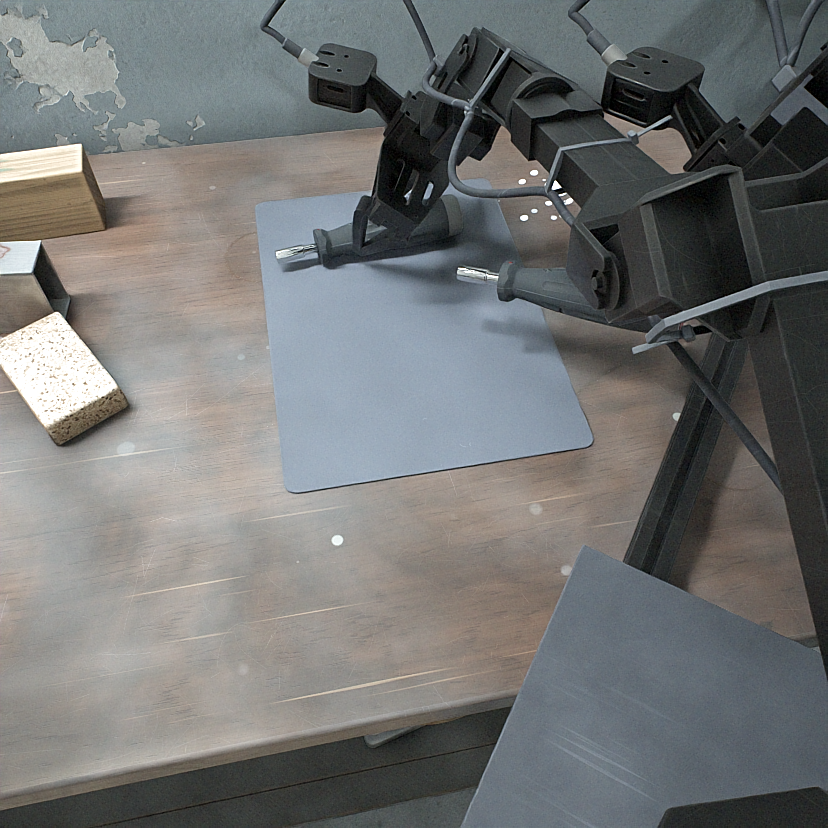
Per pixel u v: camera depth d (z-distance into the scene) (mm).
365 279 711
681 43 855
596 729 440
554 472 587
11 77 746
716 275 282
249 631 509
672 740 437
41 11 705
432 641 507
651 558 517
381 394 629
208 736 469
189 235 748
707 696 452
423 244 741
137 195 784
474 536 554
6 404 621
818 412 261
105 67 755
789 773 427
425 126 573
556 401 627
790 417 265
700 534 557
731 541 554
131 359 651
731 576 537
